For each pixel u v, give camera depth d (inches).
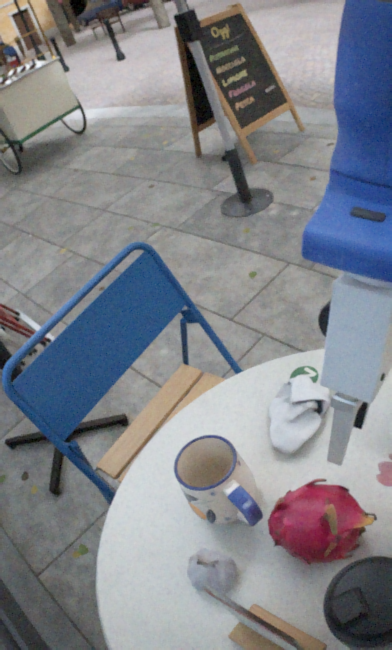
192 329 80.62
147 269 40.34
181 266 94.87
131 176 137.49
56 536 59.35
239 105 113.11
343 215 10.97
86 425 70.17
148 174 134.34
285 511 19.59
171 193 120.17
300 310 75.82
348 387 13.94
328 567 19.98
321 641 17.52
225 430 27.59
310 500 19.22
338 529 18.32
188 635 19.49
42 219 136.49
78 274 105.70
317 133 121.84
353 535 18.57
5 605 48.28
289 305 77.43
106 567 23.32
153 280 40.67
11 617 46.36
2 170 197.06
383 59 9.39
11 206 155.68
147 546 23.63
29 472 68.91
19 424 77.16
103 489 37.07
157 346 80.33
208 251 95.73
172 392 45.96
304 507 19.09
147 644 19.61
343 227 10.64
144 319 40.06
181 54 107.58
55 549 57.88
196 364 74.58
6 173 190.44
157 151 146.06
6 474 69.92
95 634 47.79
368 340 12.90
